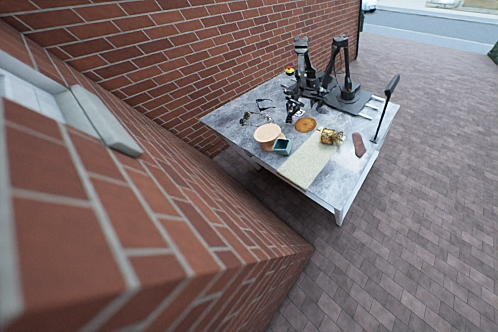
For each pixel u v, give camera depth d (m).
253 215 0.816
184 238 0.277
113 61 1.029
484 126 2.354
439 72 3.551
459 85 3.167
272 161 0.857
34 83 0.481
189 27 1.258
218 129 1.021
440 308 1.092
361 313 1.077
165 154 0.674
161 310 0.199
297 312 1.080
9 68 0.442
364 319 1.058
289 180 0.791
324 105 1.201
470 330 1.023
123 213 0.231
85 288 0.130
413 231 1.415
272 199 1.605
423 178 1.770
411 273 1.220
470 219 1.482
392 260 1.274
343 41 0.838
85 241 0.162
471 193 1.654
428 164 1.895
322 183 0.772
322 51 2.794
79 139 0.318
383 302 1.113
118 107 0.840
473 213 1.519
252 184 1.713
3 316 0.094
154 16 1.087
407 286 1.169
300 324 1.043
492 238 1.377
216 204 0.562
